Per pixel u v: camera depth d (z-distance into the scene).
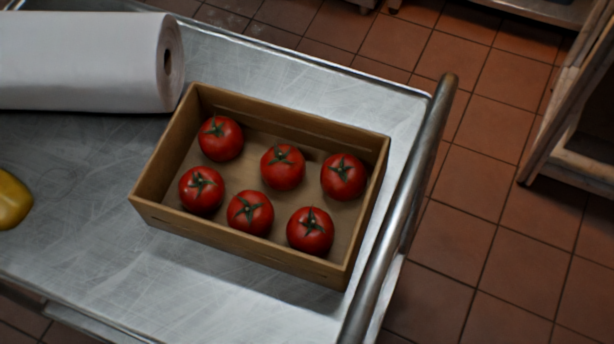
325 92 0.925
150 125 0.912
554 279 1.609
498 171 1.771
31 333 1.614
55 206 0.854
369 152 0.821
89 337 1.599
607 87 1.596
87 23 0.836
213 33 0.994
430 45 2.013
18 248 0.826
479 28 2.037
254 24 2.100
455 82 0.797
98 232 0.830
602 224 1.676
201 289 0.783
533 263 1.633
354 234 0.713
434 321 1.569
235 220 0.769
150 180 0.787
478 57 1.978
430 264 1.645
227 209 0.785
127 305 0.778
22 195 0.848
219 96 0.838
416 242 1.678
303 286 0.777
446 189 1.751
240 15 2.126
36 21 0.842
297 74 0.945
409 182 0.718
